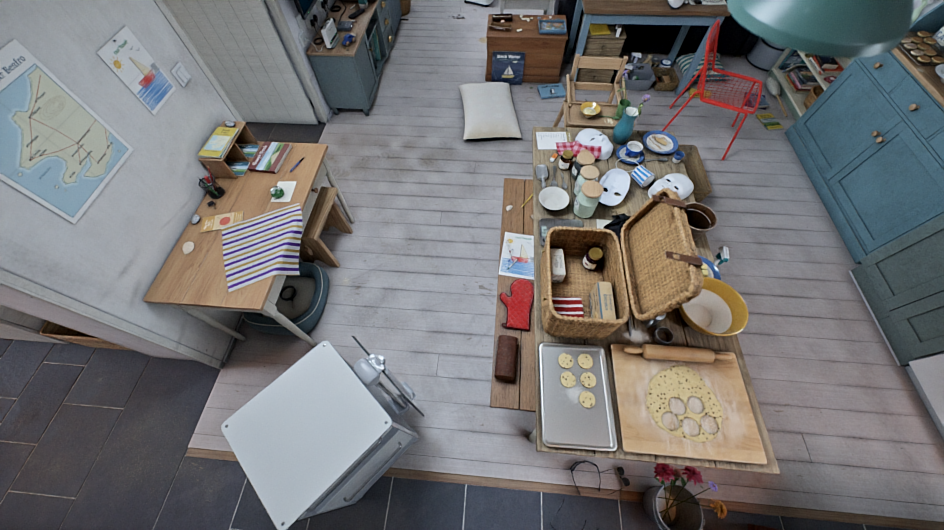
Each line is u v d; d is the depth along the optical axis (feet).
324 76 10.218
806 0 2.356
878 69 8.019
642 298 4.393
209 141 6.500
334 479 3.839
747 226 8.846
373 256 8.648
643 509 5.976
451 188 9.705
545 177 6.441
